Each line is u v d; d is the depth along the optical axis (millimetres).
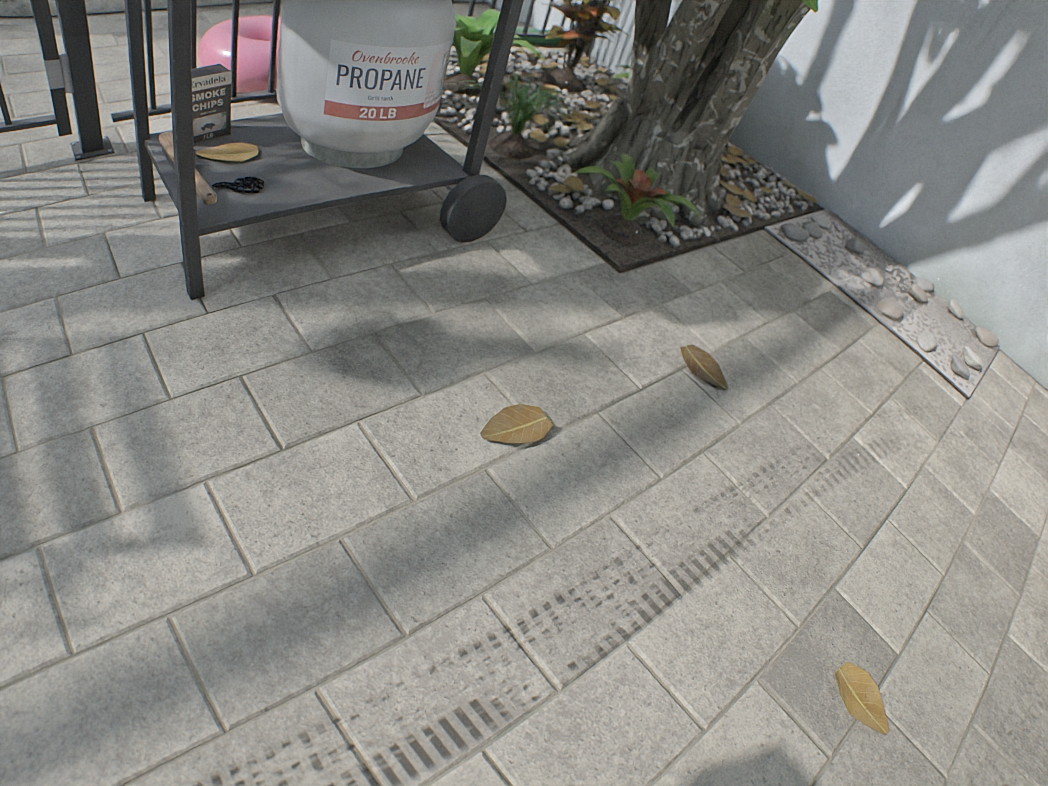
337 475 805
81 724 505
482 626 707
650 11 1416
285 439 822
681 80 1353
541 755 611
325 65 912
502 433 919
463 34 1660
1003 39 1349
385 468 832
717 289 1367
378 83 941
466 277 1169
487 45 1781
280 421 840
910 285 1681
